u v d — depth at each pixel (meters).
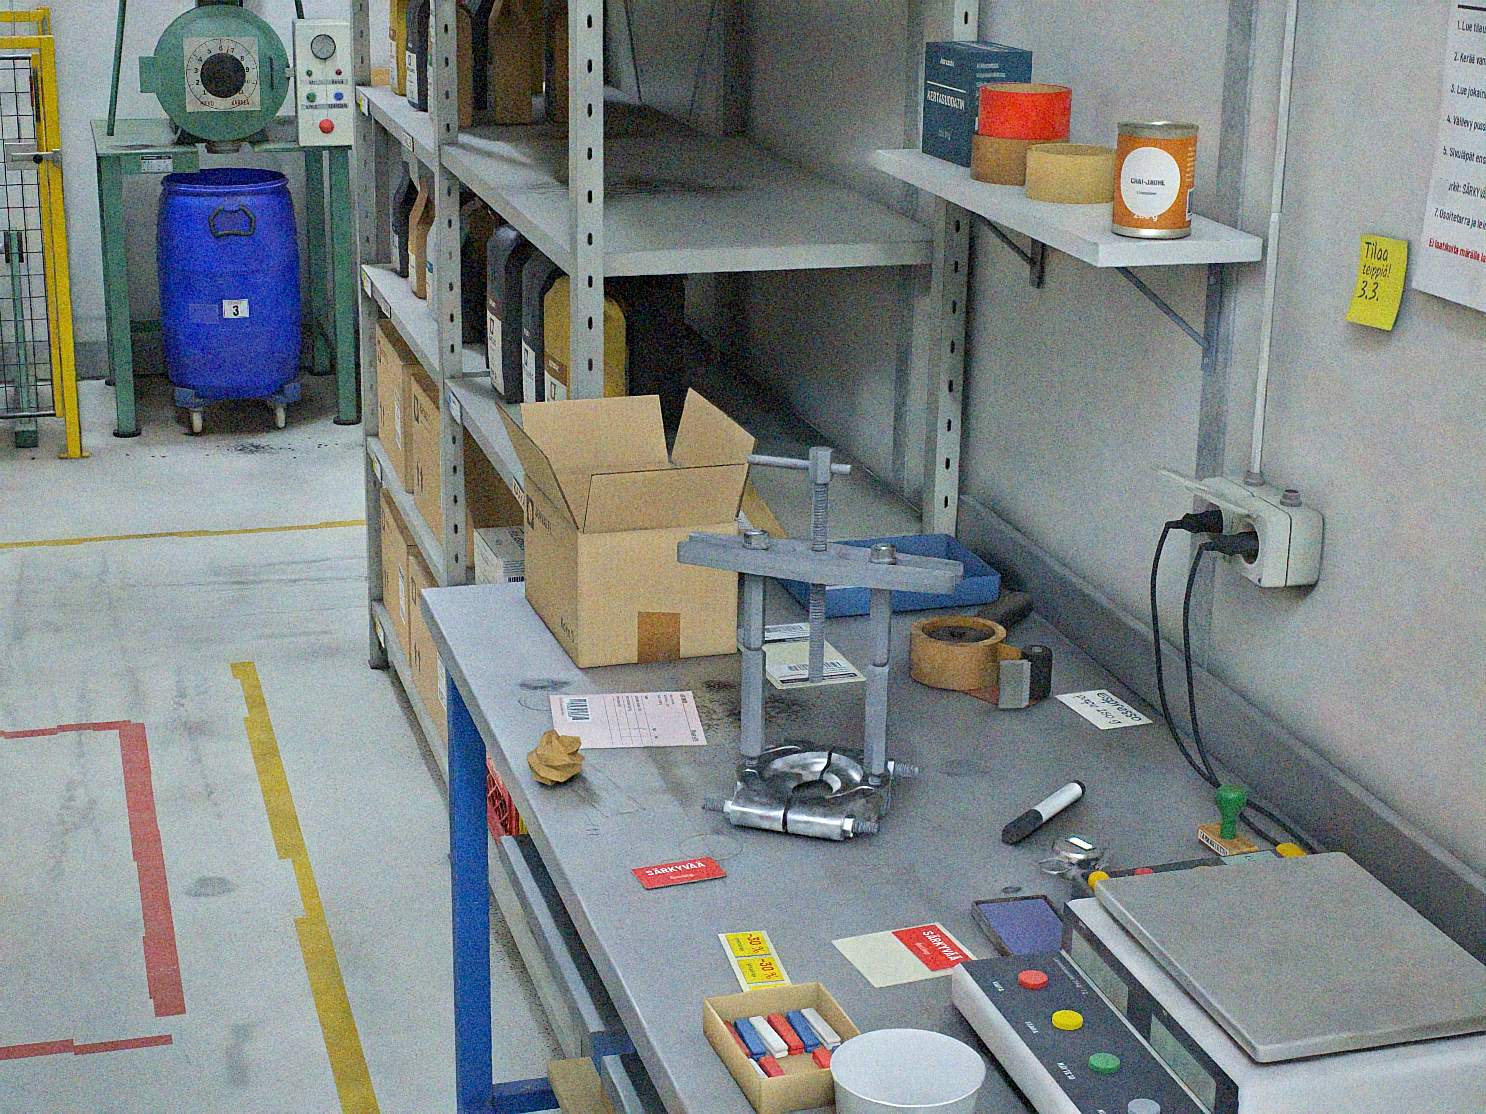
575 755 2.288
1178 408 2.457
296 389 6.819
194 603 5.390
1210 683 2.369
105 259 7.216
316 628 5.243
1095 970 1.801
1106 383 2.622
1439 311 1.981
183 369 6.734
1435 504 2.008
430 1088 3.392
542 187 3.326
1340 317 2.135
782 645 2.660
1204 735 2.385
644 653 2.598
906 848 2.154
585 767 2.322
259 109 6.624
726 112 3.841
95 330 7.402
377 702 4.824
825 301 3.549
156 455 6.575
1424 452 2.018
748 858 2.129
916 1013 1.862
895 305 3.257
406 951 3.792
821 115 3.506
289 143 6.716
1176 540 2.483
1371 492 2.105
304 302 7.558
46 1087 3.374
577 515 2.793
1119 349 2.583
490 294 3.715
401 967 3.740
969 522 2.964
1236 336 2.326
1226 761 2.343
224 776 4.450
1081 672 2.596
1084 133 2.631
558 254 2.925
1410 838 2.025
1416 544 2.040
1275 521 2.167
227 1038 3.517
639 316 3.484
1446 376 1.978
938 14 3.027
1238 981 1.684
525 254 3.641
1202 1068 1.636
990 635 2.582
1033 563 2.777
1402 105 2.013
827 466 2.141
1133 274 2.318
